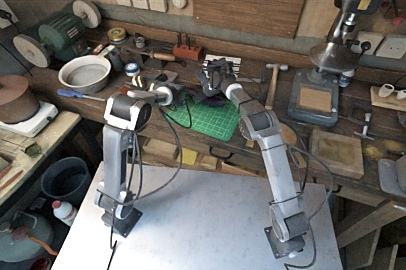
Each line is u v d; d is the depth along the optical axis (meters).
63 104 1.276
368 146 0.914
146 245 0.739
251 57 1.274
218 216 0.791
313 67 1.193
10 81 0.996
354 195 0.954
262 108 0.685
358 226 1.102
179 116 1.025
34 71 1.244
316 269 0.691
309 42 1.135
